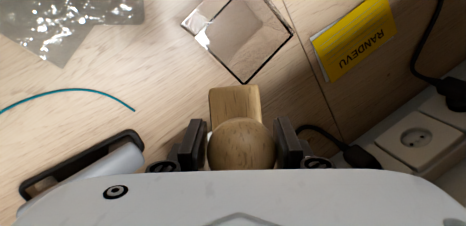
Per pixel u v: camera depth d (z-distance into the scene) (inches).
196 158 4.71
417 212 2.50
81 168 15.28
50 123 14.32
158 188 2.89
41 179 14.82
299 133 19.51
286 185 2.86
